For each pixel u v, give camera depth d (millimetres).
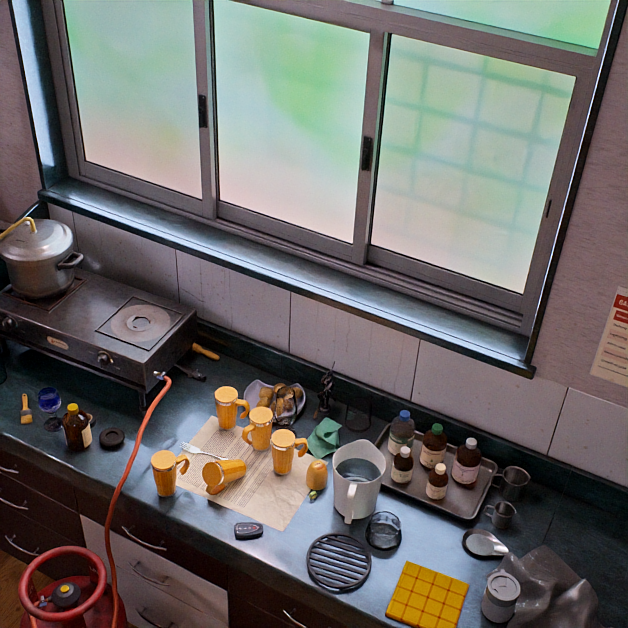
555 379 2381
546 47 2003
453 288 2611
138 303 2854
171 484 2468
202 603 2689
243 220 2839
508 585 2192
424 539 2426
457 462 2538
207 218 2871
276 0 2282
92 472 2566
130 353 2658
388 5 2170
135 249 2953
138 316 2792
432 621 2216
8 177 3081
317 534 2424
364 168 2476
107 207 2937
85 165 3024
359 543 2390
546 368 2375
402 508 2509
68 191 3009
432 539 2427
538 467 2565
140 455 2626
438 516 2491
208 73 2544
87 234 3036
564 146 2190
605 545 2435
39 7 2697
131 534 2599
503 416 2547
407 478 2556
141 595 2875
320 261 2717
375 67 2293
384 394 2723
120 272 3063
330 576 2298
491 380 2493
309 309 2699
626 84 1852
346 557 2368
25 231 2754
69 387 2845
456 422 2639
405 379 2662
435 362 2561
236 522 2445
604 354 2245
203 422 2745
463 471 2538
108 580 2938
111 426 2715
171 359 2790
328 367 2803
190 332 2857
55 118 2929
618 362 2237
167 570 2682
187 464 2486
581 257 2134
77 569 3014
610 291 2146
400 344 2591
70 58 2784
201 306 2947
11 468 2781
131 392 2838
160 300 2871
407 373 2644
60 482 2710
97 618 2534
